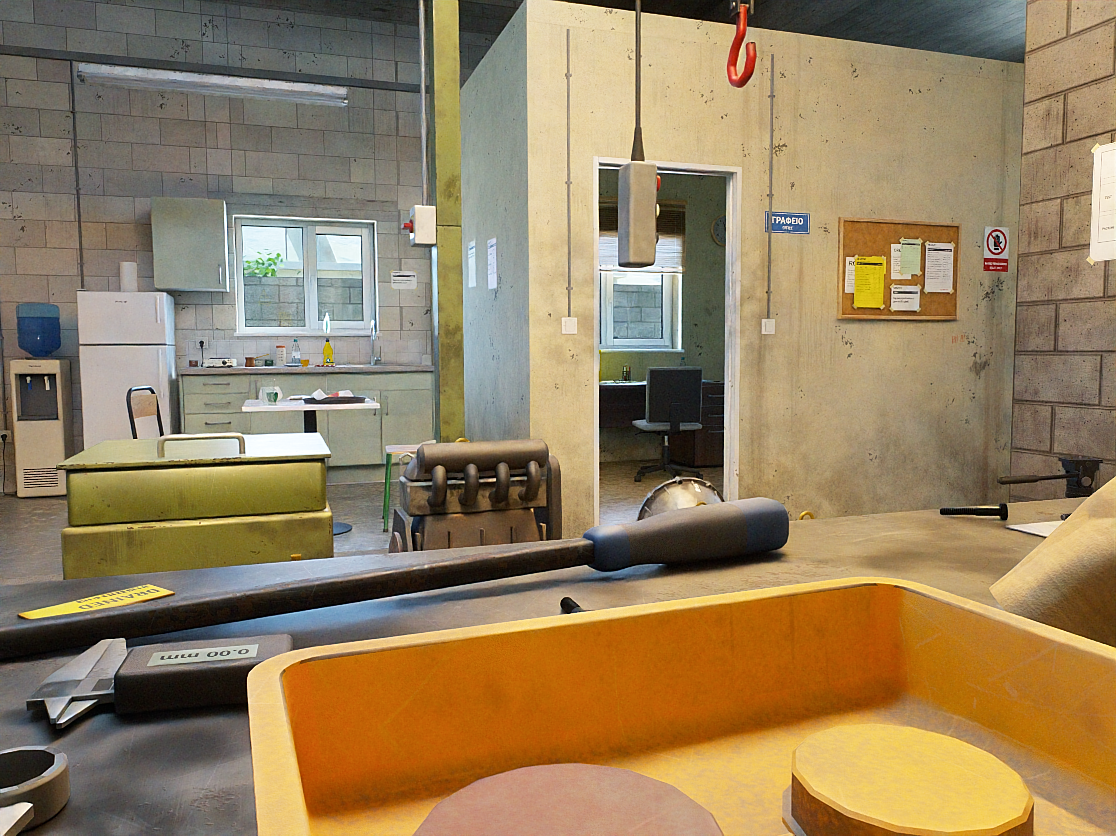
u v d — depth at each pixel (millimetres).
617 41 4481
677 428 6390
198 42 6461
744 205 4794
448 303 2932
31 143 6157
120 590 421
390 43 6916
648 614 252
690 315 7965
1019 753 232
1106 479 3132
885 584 281
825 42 4887
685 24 4599
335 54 6787
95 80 4973
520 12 4417
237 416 6217
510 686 235
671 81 4596
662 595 407
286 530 1586
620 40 4486
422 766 224
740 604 263
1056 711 225
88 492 1483
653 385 6336
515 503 2561
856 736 219
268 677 203
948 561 469
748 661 264
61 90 6194
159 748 253
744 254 4816
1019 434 3492
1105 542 282
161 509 1523
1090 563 281
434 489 2367
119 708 273
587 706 243
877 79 5018
